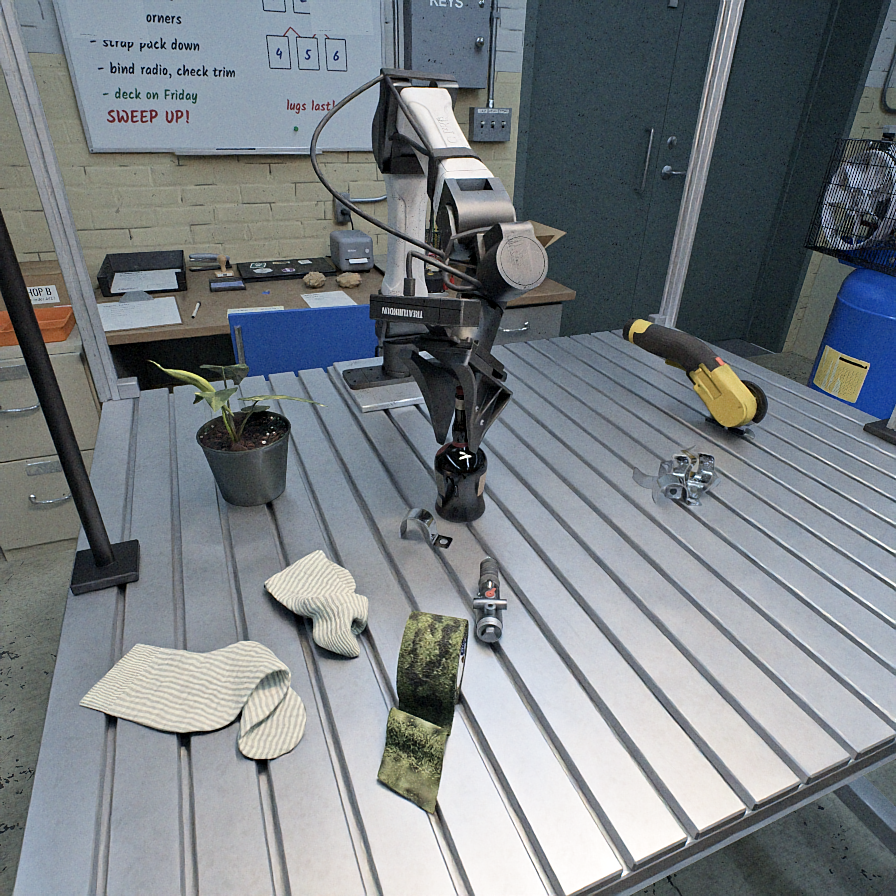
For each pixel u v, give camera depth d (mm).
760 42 2995
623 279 3364
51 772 444
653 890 1145
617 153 2998
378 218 2461
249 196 2254
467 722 499
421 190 862
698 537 702
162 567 640
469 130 2420
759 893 1144
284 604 572
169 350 2352
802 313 3616
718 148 3191
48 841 403
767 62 3060
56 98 1925
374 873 393
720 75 1127
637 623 583
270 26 2022
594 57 2738
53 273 1909
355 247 2159
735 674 532
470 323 573
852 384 2058
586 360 1185
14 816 1242
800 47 3087
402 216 876
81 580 603
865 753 475
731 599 614
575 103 2805
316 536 690
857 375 2037
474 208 650
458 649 469
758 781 448
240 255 2339
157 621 574
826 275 3447
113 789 434
